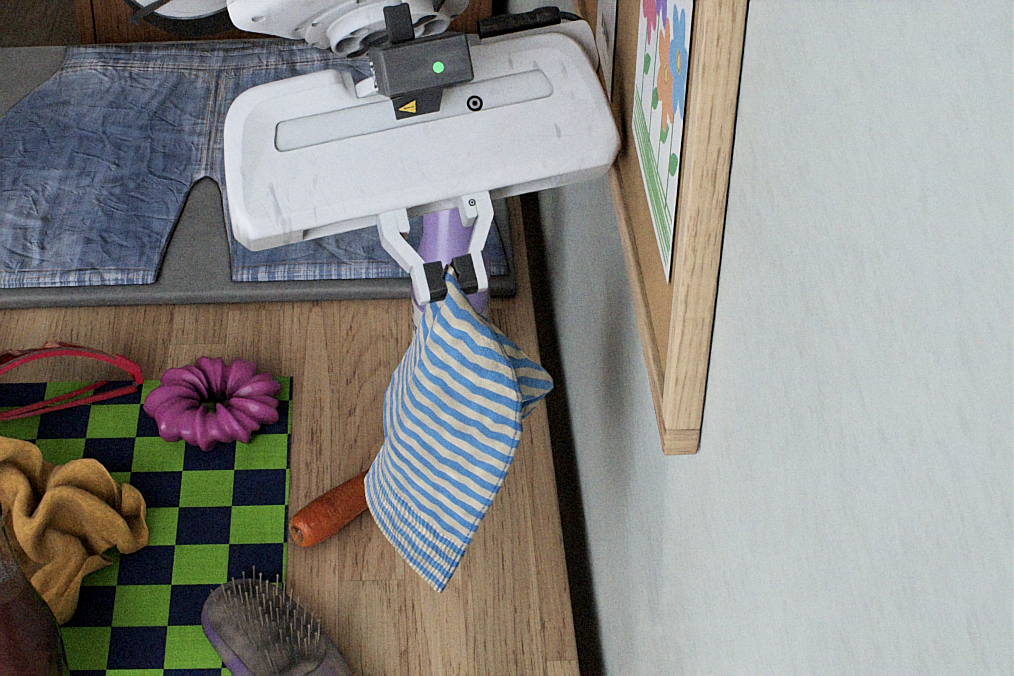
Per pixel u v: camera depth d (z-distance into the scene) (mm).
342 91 890
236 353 1400
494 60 907
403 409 926
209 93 1673
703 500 796
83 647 1156
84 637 1163
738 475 714
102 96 1668
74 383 1366
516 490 1286
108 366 1384
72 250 1474
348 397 1362
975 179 412
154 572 1212
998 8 391
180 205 1533
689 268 737
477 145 899
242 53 1730
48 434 1319
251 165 881
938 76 437
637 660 1026
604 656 1190
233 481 1285
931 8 441
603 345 1158
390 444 946
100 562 1192
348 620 1184
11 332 1415
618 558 1105
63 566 1181
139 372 1352
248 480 1286
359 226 915
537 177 903
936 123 441
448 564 957
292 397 1360
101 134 1615
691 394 779
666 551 908
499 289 1457
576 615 1371
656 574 945
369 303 1454
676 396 779
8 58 1734
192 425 1295
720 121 694
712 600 777
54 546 1198
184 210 1531
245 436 1298
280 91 882
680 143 747
